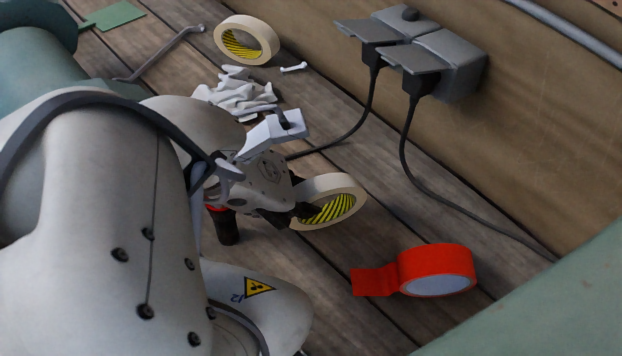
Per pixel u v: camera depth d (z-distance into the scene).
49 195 0.213
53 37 0.873
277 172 0.743
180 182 0.290
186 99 0.504
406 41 0.765
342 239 0.872
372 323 0.783
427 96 0.898
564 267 0.163
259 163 0.722
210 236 0.870
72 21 0.936
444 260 0.746
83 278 0.185
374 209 0.908
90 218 0.207
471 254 0.780
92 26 1.199
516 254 0.857
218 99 1.016
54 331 0.176
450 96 0.770
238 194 0.681
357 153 0.980
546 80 0.685
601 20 0.566
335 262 0.846
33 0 0.857
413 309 0.798
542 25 0.638
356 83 1.037
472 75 0.758
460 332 0.151
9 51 0.802
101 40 1.187
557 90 0.680
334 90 1.077
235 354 0.366
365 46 0.795
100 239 0.201
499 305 0.157
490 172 0.883
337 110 1.044
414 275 0.747
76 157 0.232
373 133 1.010
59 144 0.238
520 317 0.147
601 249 0.164
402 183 0.941
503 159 0.841
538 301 0.151
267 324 0.466
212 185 0.669
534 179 0.810
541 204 0.828
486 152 0.863
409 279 0.750
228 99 1.018
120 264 0.197
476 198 0.924
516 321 0.146
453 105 0.861
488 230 0.884
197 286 0.234
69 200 0.210
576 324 0.143
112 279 0.190
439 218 0.898
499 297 0.809
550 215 0.824
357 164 0.965
